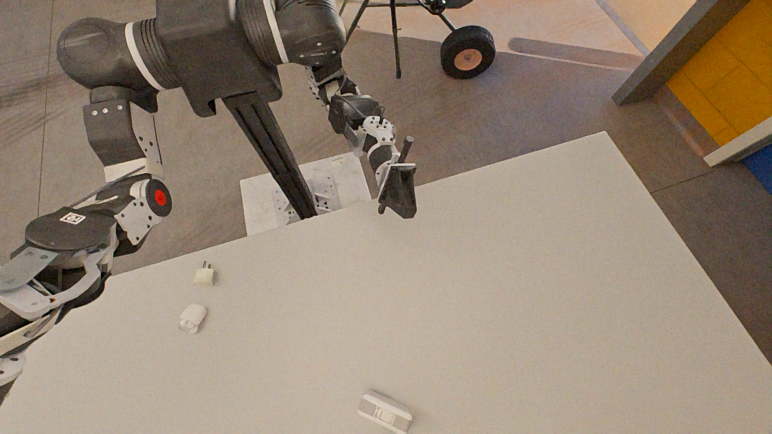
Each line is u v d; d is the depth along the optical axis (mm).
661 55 1600
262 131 691
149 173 493
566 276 734
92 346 692
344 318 706
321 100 712
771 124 1464
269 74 543
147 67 482
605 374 658
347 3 2285
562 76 2005
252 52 497
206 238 1638
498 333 690
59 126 1916
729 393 642
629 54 2066
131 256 1608
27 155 1842
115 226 396
